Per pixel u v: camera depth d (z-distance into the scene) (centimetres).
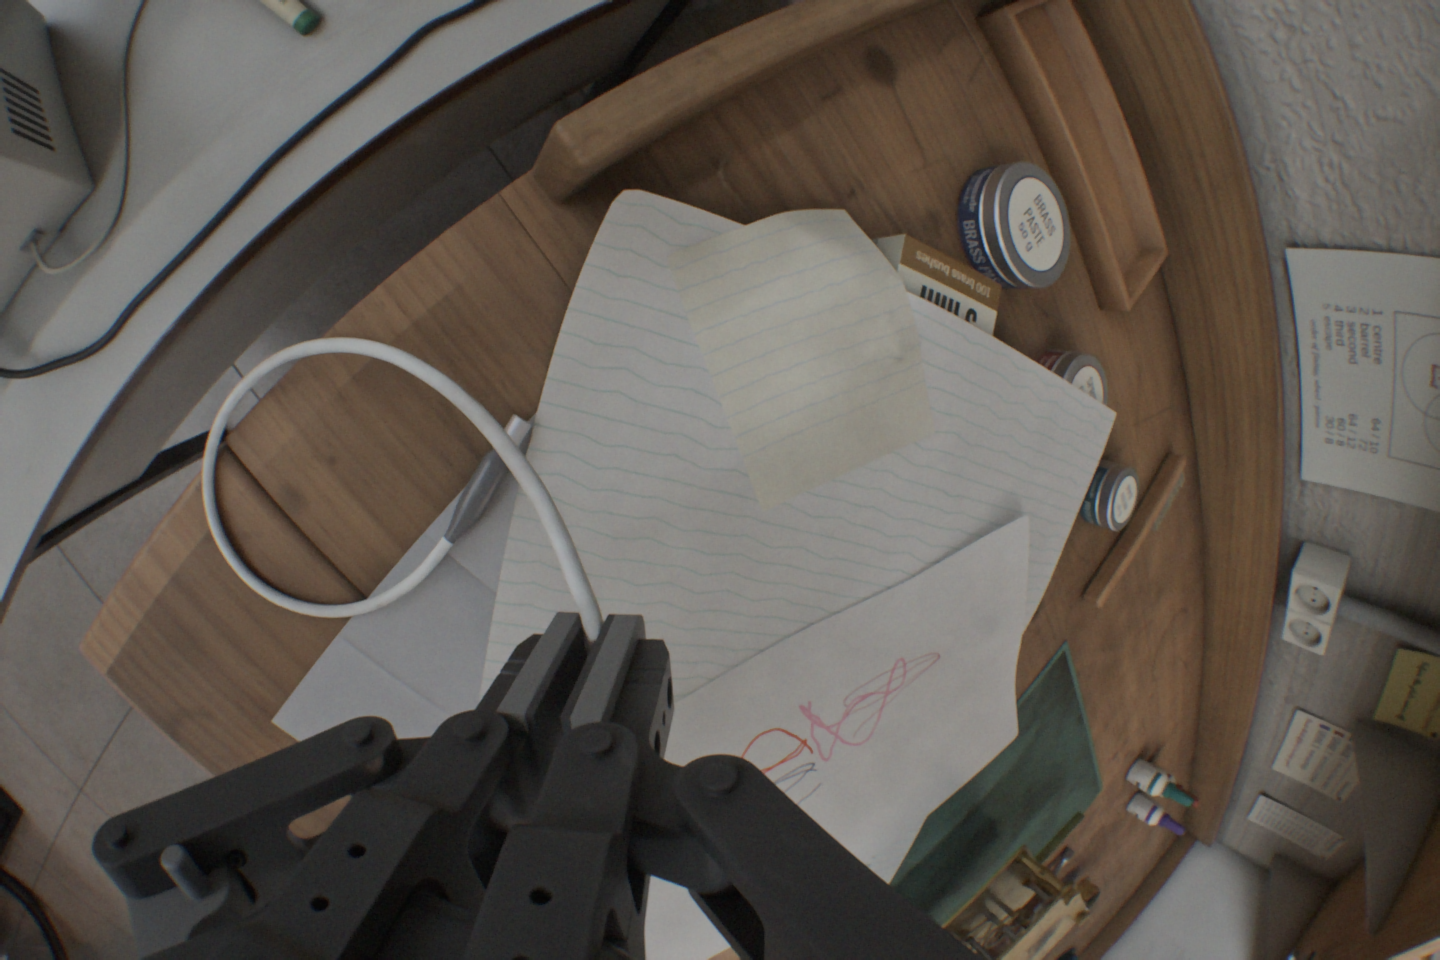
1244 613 46.5
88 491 35.3
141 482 50.2
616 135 14.0
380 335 16.8
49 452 20.4
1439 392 18.8
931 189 24.6
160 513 76.7
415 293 17.0
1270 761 56.3
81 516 36.2
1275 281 28.2
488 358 18.5
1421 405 20.7
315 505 16.9
